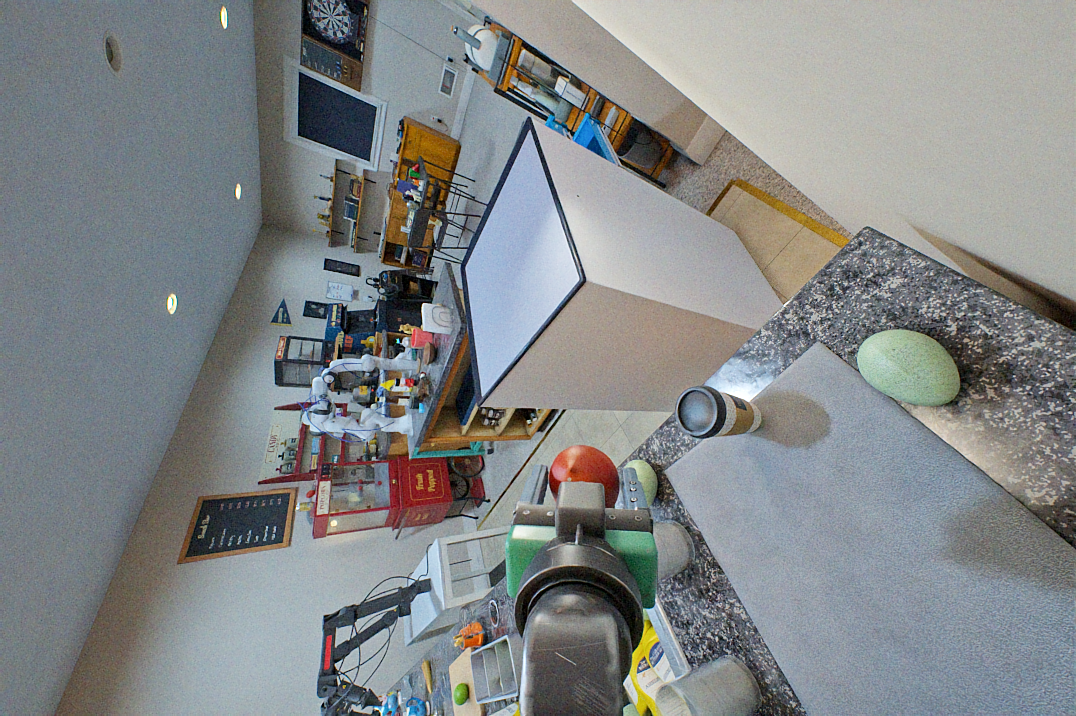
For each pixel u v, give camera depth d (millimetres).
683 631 521
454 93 5013
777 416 436
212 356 3552
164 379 2679
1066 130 123
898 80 154
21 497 1487
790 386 426
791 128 314
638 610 147
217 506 2718
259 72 4251
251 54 4005
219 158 3347
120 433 2168
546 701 111
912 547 329
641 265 817
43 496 1607
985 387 302
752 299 1125
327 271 5270
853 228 688
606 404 1282
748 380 472
